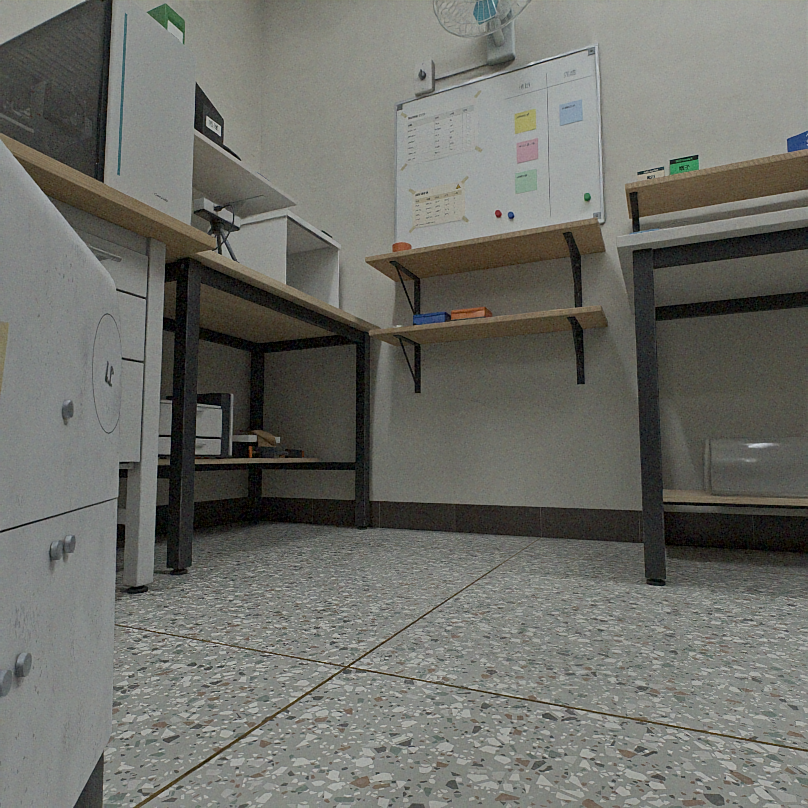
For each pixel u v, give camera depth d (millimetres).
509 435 1907
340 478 2175
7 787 182
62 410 230
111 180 1046
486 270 1990
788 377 1582
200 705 597
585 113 1873
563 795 438
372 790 445
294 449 2088
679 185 1561
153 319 1138
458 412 1991
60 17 1142
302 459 2068
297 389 2295
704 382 1670
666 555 1498
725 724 553
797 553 1527
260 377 2299
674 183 1550
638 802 429
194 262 1326
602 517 1761
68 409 231
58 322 225
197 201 1443
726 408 1641
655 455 1166
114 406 314
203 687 644
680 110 1760
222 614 942
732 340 1648
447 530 1974
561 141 1900
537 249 1800
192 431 1300
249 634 835
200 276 1342
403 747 510
